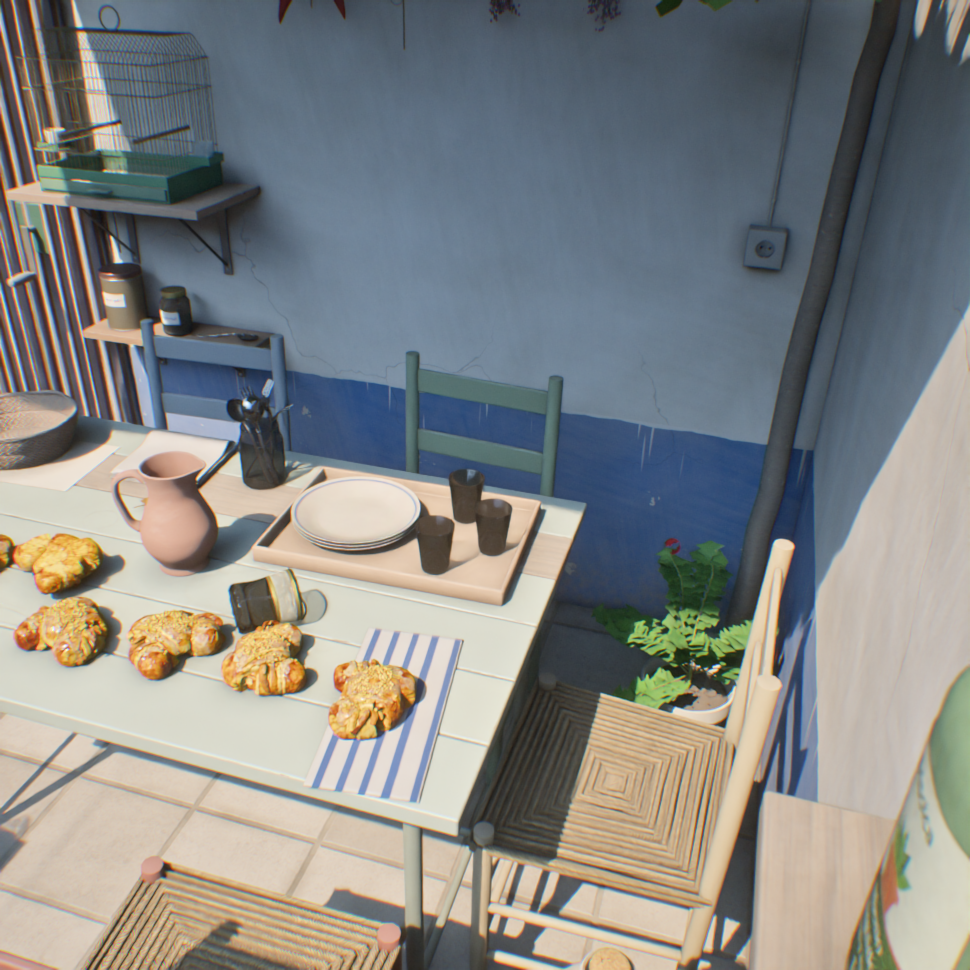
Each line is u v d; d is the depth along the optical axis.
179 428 2.838
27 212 2.527
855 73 1.797
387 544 1.625
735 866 1.952
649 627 2.238
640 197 2.116
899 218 1.530
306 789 1.178
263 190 2.378
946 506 0.903
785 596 2.334
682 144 2.036
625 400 2.368
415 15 2.067
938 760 0.357
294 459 1.901
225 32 2.209
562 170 2.138
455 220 2.269
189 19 2.218
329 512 1.683
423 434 2.181
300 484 1.814
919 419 1.100
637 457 2.435
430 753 1.215
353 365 2.551
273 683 1.283
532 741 1.658
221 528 1.669
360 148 2.251
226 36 2.213
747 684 1.587
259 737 1.232
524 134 2.123
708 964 1.758
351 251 2.389
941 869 0.342
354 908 1.841
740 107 1.967
